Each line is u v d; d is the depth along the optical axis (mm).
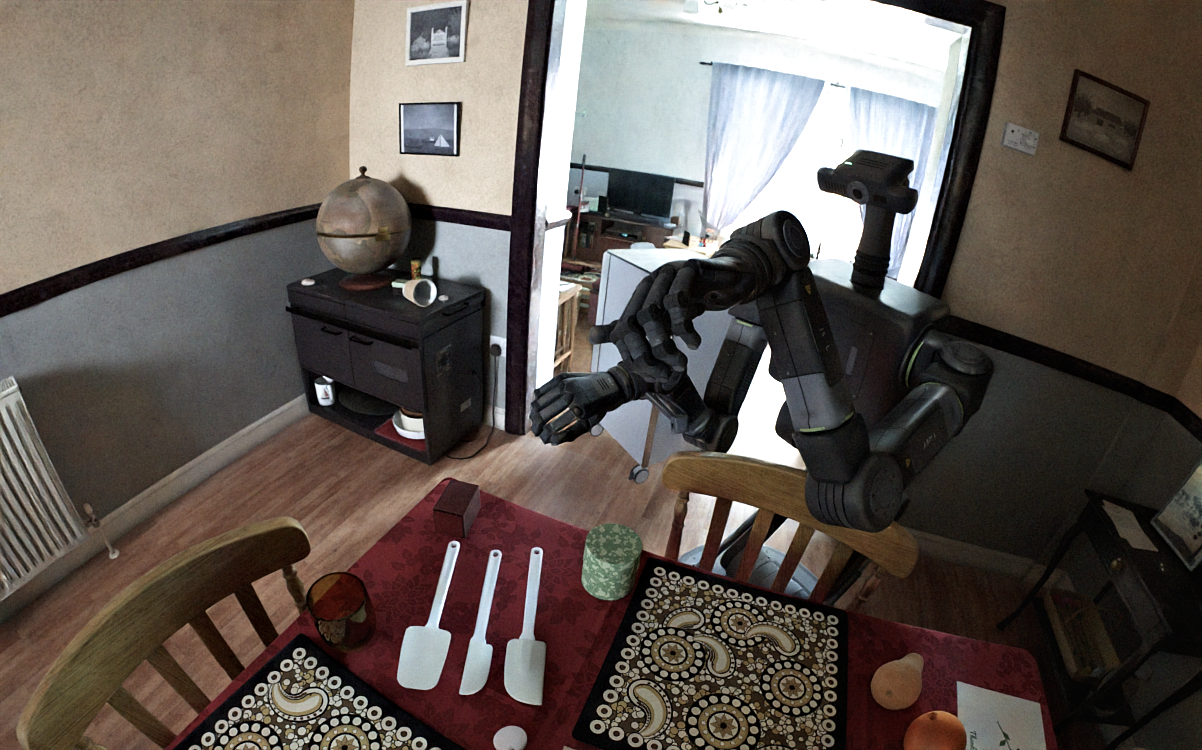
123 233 1139
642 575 705
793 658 586
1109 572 943
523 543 741
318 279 1930
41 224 860
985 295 1339
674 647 597
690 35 4242
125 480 1312
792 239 478
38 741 244
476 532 747
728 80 4137
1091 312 1194
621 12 4016
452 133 1769
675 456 869
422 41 1639
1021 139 1085
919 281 1403
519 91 1627
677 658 582
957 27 1063
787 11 3138
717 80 4178
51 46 698
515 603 638
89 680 327
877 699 508
